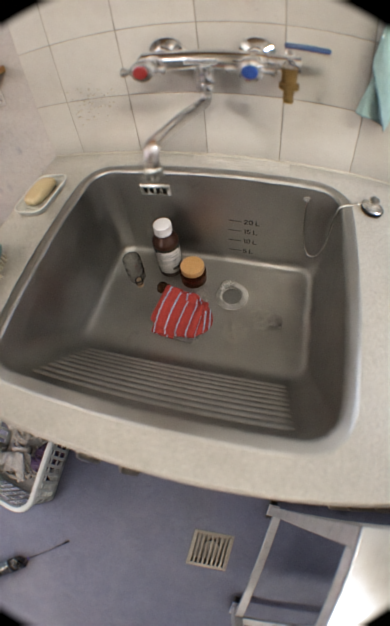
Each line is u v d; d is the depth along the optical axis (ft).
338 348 1.445
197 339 2.296
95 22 1.324
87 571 3.167
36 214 1.939
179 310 2.366
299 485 1.084
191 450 1.194
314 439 1.168
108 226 2.470
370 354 1.313
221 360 2.207
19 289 1.659
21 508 2.912
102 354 2.060
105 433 1.251
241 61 1.160
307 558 3.079
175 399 1.517
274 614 2.722
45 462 3.199
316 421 1.375
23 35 1.378
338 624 0.730
